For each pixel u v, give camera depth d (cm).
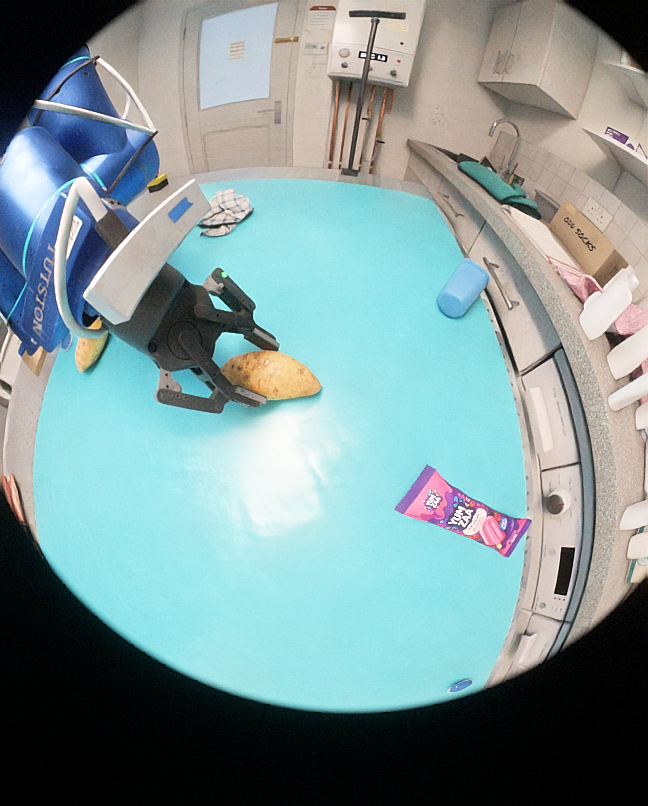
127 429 16.7
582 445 19.6
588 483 15.1
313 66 65.9
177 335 14.1
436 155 78.6
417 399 25.9
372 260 39.9
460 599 9.9
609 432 13.7
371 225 47.5
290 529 15.6
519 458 21.7
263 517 15.9
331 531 16.1
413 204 59.2
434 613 8.9
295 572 12.5
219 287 18.7
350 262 38.7
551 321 32.0
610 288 18.0
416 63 62.5
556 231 49.8
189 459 17.5
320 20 38.1
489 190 52.6
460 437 23.4
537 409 30.1
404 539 16.0
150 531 10.3
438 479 18.1
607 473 11.2
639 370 17.4
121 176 11.4
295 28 41.4
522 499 18.1
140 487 13.3
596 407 17.3
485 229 53.3
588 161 38.4
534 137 64.0
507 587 9.5
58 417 11.4
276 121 94.7
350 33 38.8
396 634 7.0
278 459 19.9
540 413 29.6
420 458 21.7
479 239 56.6
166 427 18.8
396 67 54.0
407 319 33.0
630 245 30.6
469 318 35.1
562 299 27.0
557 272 32.3
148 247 7.1
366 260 39.6
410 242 45.6
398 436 23.1
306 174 64.6
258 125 95.5
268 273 34.7
